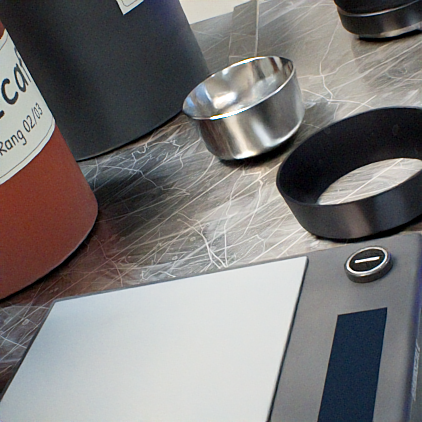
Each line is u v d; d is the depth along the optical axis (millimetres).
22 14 500
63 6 499
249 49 503
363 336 288
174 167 494
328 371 281
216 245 414
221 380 294
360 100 475
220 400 287
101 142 537
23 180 432
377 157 418
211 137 455
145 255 430
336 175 419
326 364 285
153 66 532
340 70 514
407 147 408
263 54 575
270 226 409
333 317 302
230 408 282
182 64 549
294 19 604
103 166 530
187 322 327
